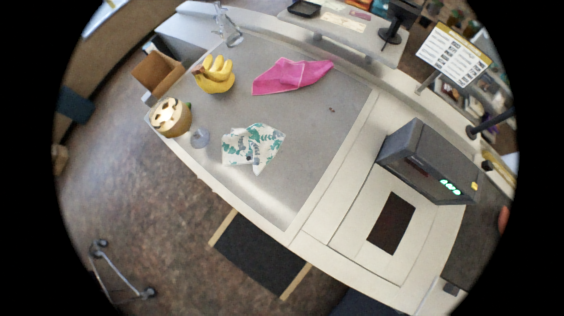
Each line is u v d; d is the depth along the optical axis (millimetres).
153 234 1177
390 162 411
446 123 454
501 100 925
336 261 379
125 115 1625
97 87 1802
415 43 1833
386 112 512
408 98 498
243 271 1080
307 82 544
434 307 285
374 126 497
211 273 1077
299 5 488
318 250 391
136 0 1556
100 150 1487
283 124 510
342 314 766
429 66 1680
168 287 1020
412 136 324
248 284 1048
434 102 483
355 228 403
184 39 705
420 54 378
